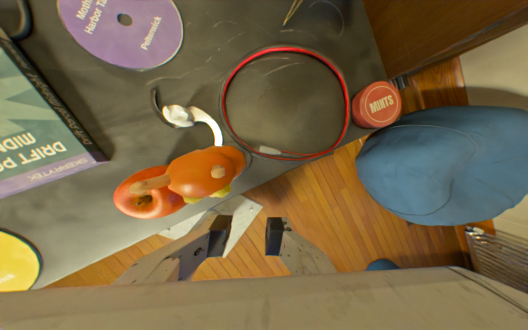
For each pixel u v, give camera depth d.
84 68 0.136
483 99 0.634
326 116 0.192
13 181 0.126
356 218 0.858
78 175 0.146
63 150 0.130
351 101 0.194
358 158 0.734
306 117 0.187
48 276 0.152
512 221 0.757
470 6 0.163
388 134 0.594
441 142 0.447
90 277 0.614
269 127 0.179
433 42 0.203
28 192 0.140
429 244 1.016
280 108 0.178
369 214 0.874
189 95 0.157
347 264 0.889
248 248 0.743
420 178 0.478
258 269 0.770
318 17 0.174
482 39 0.361
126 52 0.140
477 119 0.438
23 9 0.121
